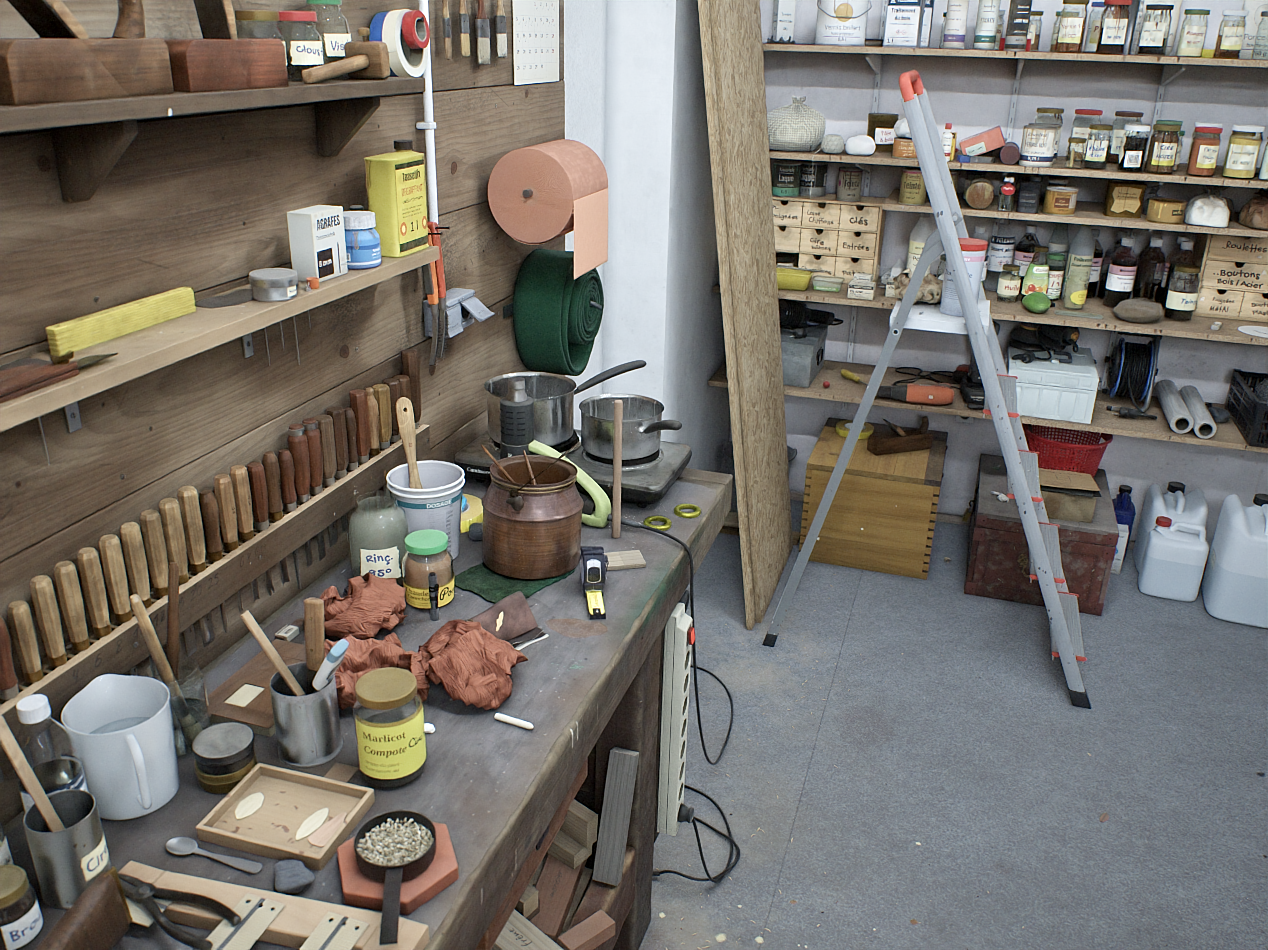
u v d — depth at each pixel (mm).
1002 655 3326
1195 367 3740
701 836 2551
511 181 2259
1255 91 3382
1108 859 2498
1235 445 3371
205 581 1535
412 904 1171
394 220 1784
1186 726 2993
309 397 1806
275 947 1125
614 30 2952
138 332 1343
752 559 3403
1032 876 2444
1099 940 2269
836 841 2543
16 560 1267
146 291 1409
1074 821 2620
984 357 2825
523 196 2263
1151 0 3257
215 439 1587
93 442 1358
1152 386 3587
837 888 2401
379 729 1323
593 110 2950
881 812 2641
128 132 1198
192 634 1554
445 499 1886
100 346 1282
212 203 1507
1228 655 3346
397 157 1766
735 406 3173
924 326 2888
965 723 2991
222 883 1179
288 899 1160
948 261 2776
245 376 1634
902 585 3740
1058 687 3166
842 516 3795
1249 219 3184
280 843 1264
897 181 3834
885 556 3798
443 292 2087
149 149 1378
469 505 2123
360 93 1568
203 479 1573
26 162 1201
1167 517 3656
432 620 1756
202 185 1482
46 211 1237
